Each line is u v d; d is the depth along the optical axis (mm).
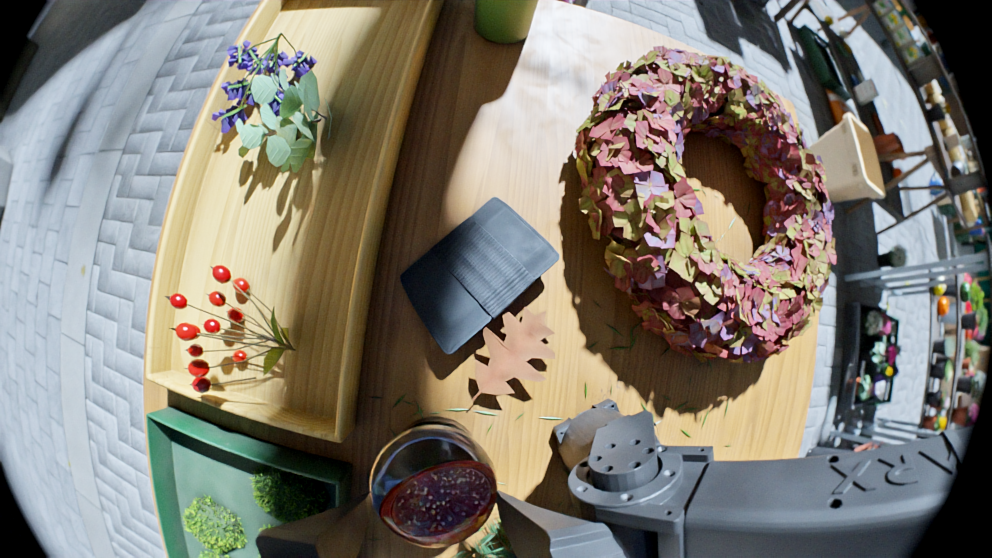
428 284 239
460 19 281
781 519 72
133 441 861
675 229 205
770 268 228
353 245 244
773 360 273
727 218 283
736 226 284
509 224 247
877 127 1111
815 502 67
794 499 76
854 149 955
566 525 119
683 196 208
